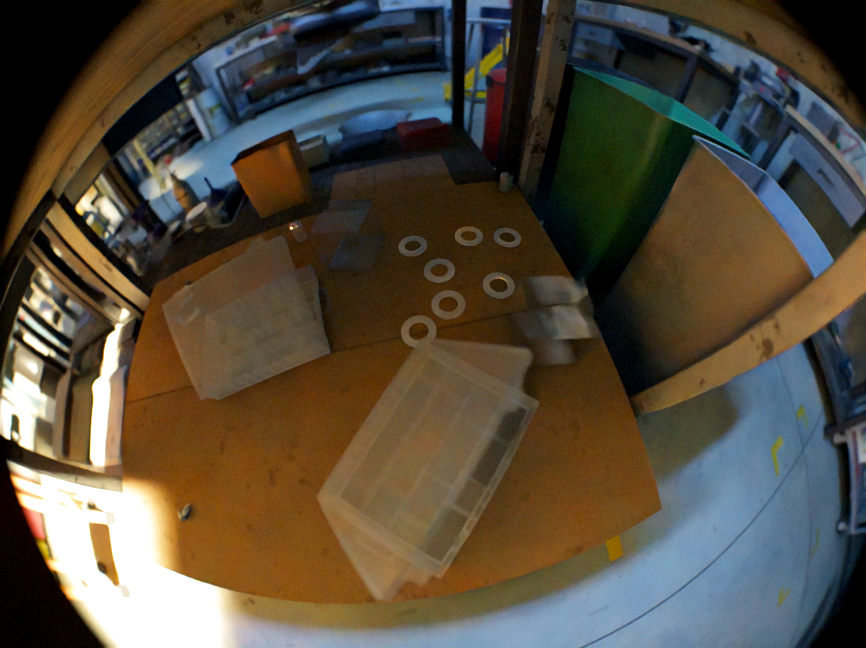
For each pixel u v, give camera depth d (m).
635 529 0.483
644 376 0.489
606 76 0.380
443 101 1.550
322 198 0.764
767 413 0.582
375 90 1.815
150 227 0.684
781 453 0.506
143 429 0.333
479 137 1.225
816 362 0.666
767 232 0.170
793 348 0.703
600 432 0.377
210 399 0.382
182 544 0.247
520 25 0.305
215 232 0.730
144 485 0.278
